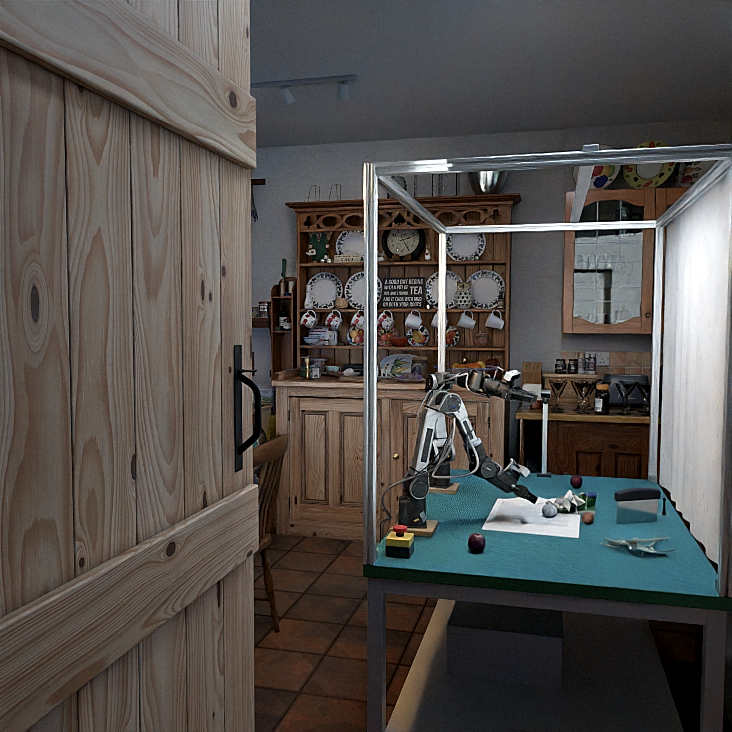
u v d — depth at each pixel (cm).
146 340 103.1
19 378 78.6
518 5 280.3
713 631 175.3
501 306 461.5
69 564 87.4
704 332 214.9
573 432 403.1
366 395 192.6
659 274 293.9
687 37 311.3
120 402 97.1
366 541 195.1
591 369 436.1
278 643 308.5
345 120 442.2
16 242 77.7
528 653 227.0
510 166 179.8
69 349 87.0
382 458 445.4
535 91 385.6
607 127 450.7
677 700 263.0
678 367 261.9
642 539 206.7
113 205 94.7
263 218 515.7
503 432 425.9
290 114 429.6
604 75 360.1
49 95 82.4
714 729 176.6
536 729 202.6
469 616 240.0
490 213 457.8
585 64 344.8
